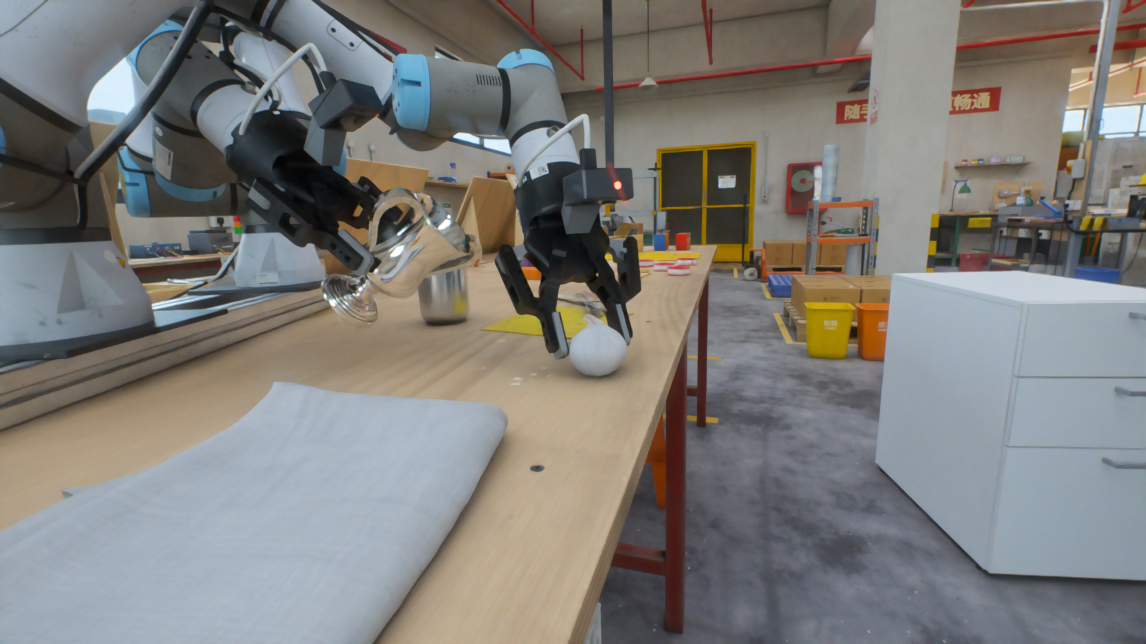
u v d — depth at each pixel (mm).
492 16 6919
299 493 216
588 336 403
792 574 1281
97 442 318
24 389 362
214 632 142
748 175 10884
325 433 271
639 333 564
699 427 2185
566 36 8125
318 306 774
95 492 223
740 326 4101
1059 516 1189
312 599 152
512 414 341
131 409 376
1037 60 7455
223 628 143
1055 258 5678
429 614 169
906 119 4228
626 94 9343
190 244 2876
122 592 164
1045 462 1168
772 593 1220
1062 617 1120
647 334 558
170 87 432
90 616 155
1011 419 1159
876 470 1776
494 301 824
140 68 437
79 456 299
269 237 753
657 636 1107
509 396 376
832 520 1499
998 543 1219
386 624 162
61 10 323
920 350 1518
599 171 362
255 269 744
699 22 7725
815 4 7199
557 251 429
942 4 4007
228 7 453
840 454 1901
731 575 1285
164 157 487
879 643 1070
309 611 148
